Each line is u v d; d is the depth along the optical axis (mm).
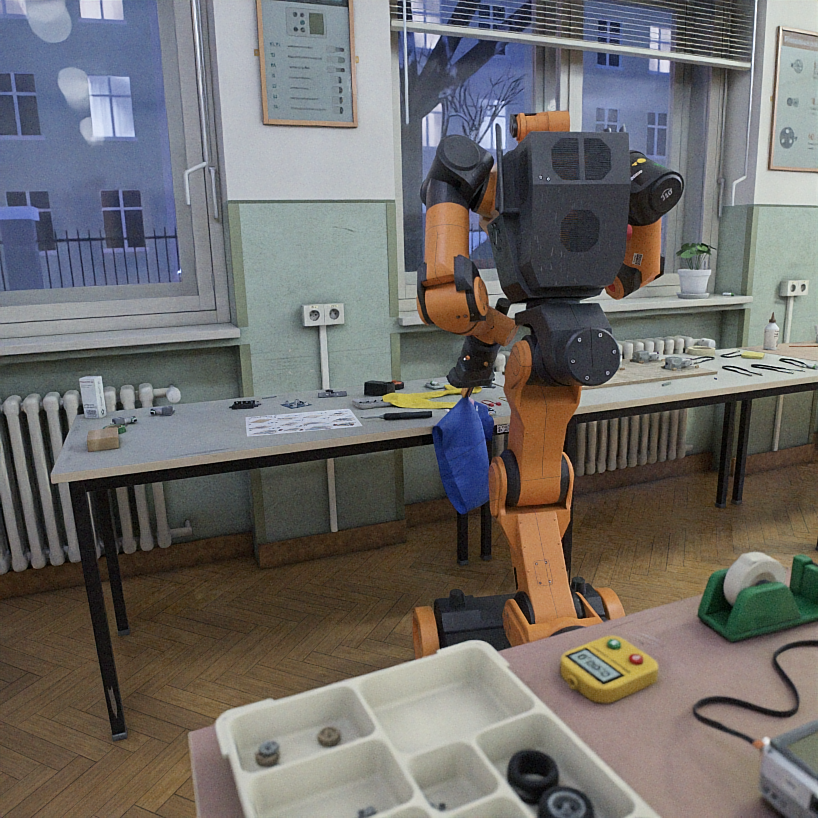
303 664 1908
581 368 1237
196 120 2280
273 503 2479
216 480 2522
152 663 1924
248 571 2486
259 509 2462
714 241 3238
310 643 2012
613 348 1243
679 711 630
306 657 1941
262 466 1601
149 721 1677
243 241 2237
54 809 1397
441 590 2310
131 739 1612
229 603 2257
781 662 697
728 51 3031
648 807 473
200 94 2093
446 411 1849
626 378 2185
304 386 2426
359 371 2492
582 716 629
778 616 744
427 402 1961
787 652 714
